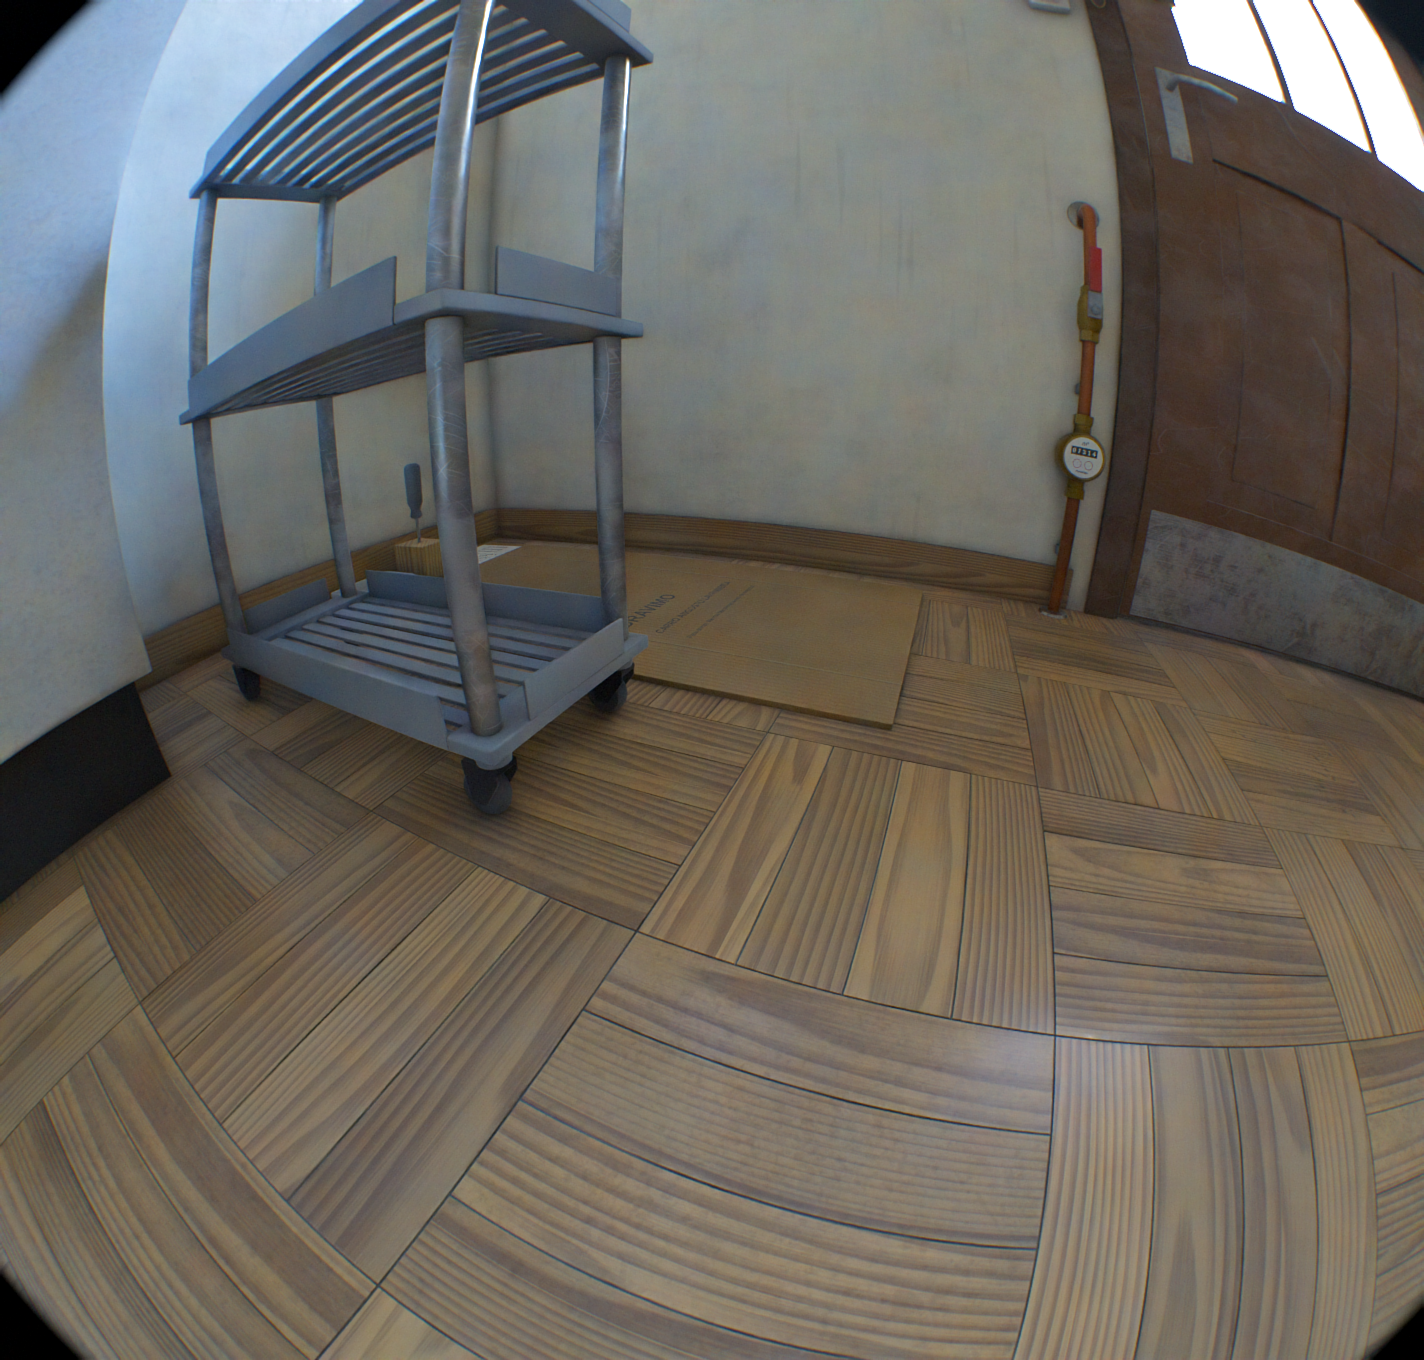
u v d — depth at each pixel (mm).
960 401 808
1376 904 238
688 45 624
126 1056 149
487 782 368
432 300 222
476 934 295
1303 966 221
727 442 983
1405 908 219
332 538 590
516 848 364
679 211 812
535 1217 156
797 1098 217
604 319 346
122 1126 111
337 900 301
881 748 487
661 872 352
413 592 608
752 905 329
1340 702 574
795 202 744
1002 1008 252
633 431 1036
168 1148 118
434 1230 140
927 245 709
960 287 724
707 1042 245
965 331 754
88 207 111
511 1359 94
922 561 934
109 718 314
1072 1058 217
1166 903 302
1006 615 822
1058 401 745
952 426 831
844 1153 190
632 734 501
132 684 337
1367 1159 79
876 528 952
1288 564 662
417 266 811
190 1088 155
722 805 416
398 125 301
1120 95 420
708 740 495
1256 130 322
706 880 347
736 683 578
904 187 672
